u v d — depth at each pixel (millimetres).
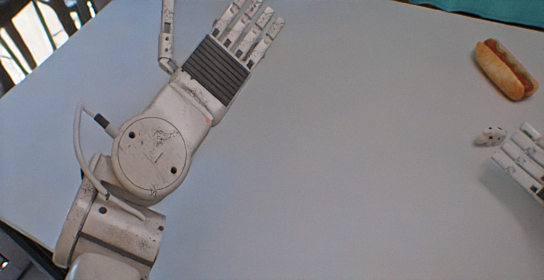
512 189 679
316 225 667
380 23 986
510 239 626
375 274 610
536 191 590
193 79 488
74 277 374
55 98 913
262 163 754
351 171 727
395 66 887
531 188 606
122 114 863
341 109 821
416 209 671
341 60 913
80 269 377
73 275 376
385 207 677
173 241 670
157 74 935
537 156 612
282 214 685
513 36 918
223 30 526
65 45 1037
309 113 821
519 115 776
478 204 667
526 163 618
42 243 695
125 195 437
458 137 755
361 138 771
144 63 964
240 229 674
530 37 912
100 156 406
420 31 955
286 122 811
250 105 848
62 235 372
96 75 951
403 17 993
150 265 394
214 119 490
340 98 840
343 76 880
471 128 765
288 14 1038
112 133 395
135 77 935
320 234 657
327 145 768
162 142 412
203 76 492
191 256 651
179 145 418
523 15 931
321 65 908
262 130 803
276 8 1059
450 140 752
